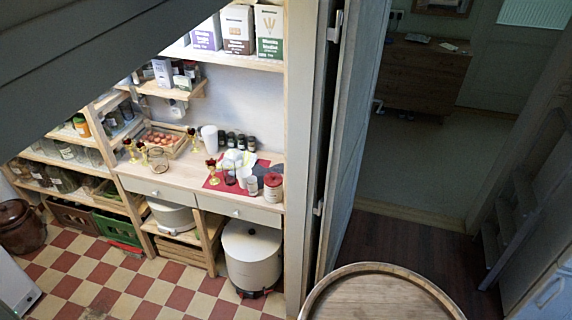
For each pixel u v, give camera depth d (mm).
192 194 1778
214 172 1742
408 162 3198
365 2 991
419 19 3371
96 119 1672
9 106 175
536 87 1909
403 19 3414
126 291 2237
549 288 1732
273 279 2165
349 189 2242
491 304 2171
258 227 2104
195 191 1749
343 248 2486
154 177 1804
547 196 1661
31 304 2131
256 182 1657
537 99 1868
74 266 2376
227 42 1268
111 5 224
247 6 1216
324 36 980
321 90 1092
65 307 2157
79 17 203
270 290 2111
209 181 1777
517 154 2060
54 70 195
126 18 239
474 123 3676
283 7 1133
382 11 1590
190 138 1892
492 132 3553
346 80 1073
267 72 1652
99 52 223
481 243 2518
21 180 2411
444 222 2661
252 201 1676
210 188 1741
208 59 1291
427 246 2499
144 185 1860
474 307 2156
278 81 1664
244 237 2048
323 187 1758
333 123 1174
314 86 1090
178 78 1632
